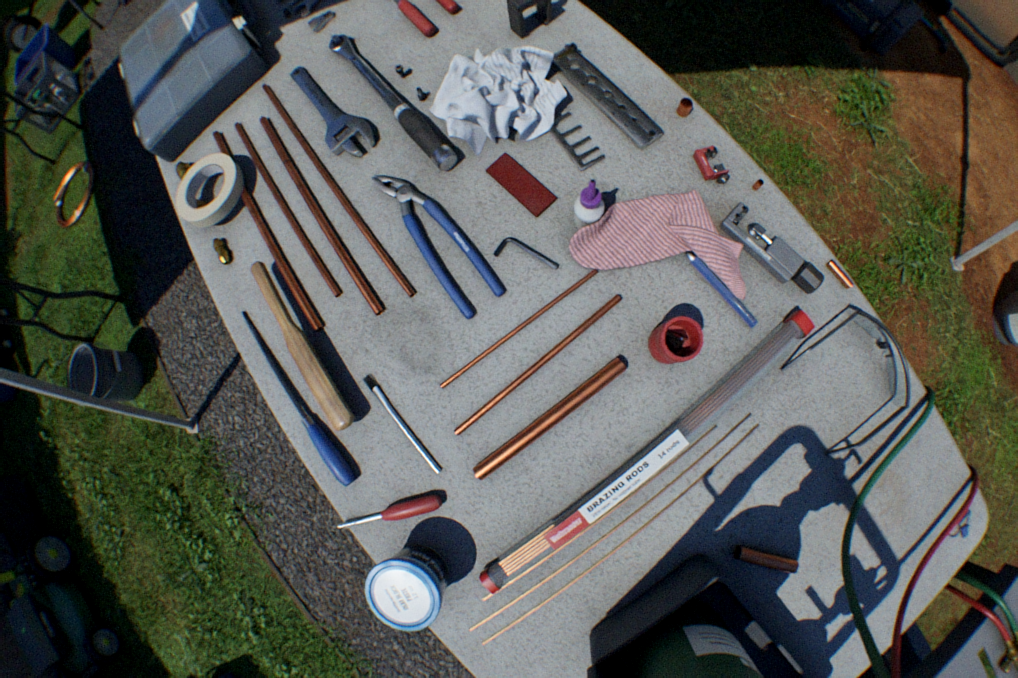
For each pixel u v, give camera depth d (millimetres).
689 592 412
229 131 588
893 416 455
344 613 1195
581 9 582
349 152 554
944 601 1083
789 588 469
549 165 549
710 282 515
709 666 325
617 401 510
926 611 1085
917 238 1229
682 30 1386
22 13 1886
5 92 1022
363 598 1200
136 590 1219
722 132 546
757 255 505
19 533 1081
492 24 584
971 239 1240
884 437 486
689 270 525
